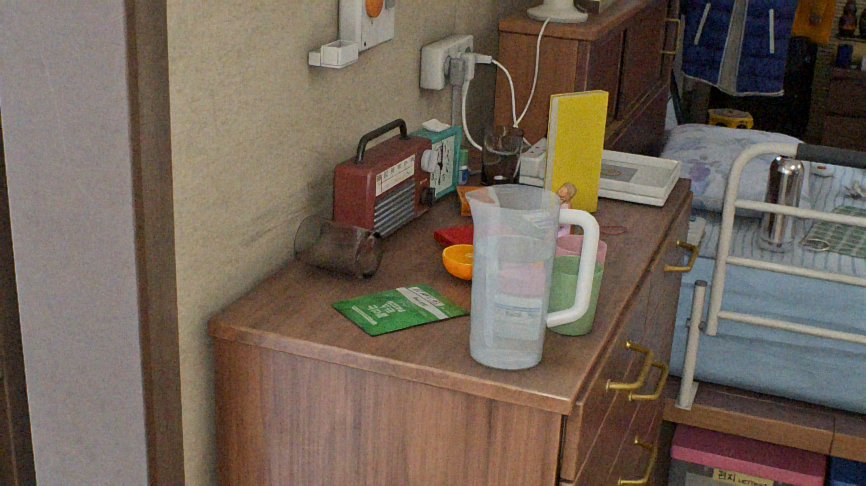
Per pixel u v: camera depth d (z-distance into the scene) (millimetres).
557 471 1206
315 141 1518
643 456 1875
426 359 1218
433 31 1889
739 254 2150
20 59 1105
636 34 2596
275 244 1455
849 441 2039
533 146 1895
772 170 2133
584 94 1659
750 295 2109
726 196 1945
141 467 1225
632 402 1589
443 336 1277
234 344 1301
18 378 1267
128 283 1146
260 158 1375
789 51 4645
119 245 1134
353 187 1488
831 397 2114
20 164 1149
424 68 1852
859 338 1940
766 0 4106
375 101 1697
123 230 1126
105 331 1179
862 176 2737
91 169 1116
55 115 1111
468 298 1386
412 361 1212
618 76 2529
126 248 1132
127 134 1086
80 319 1187
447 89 2010
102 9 1050
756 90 4207
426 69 1851
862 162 1835
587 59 1990
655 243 1612
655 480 2358
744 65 4208
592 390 1214
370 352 1228
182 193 1217
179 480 1302
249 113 1329
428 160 1620
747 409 2118
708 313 2028
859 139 4829
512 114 2076
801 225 2342
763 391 2170
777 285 2090
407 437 1253
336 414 1279
